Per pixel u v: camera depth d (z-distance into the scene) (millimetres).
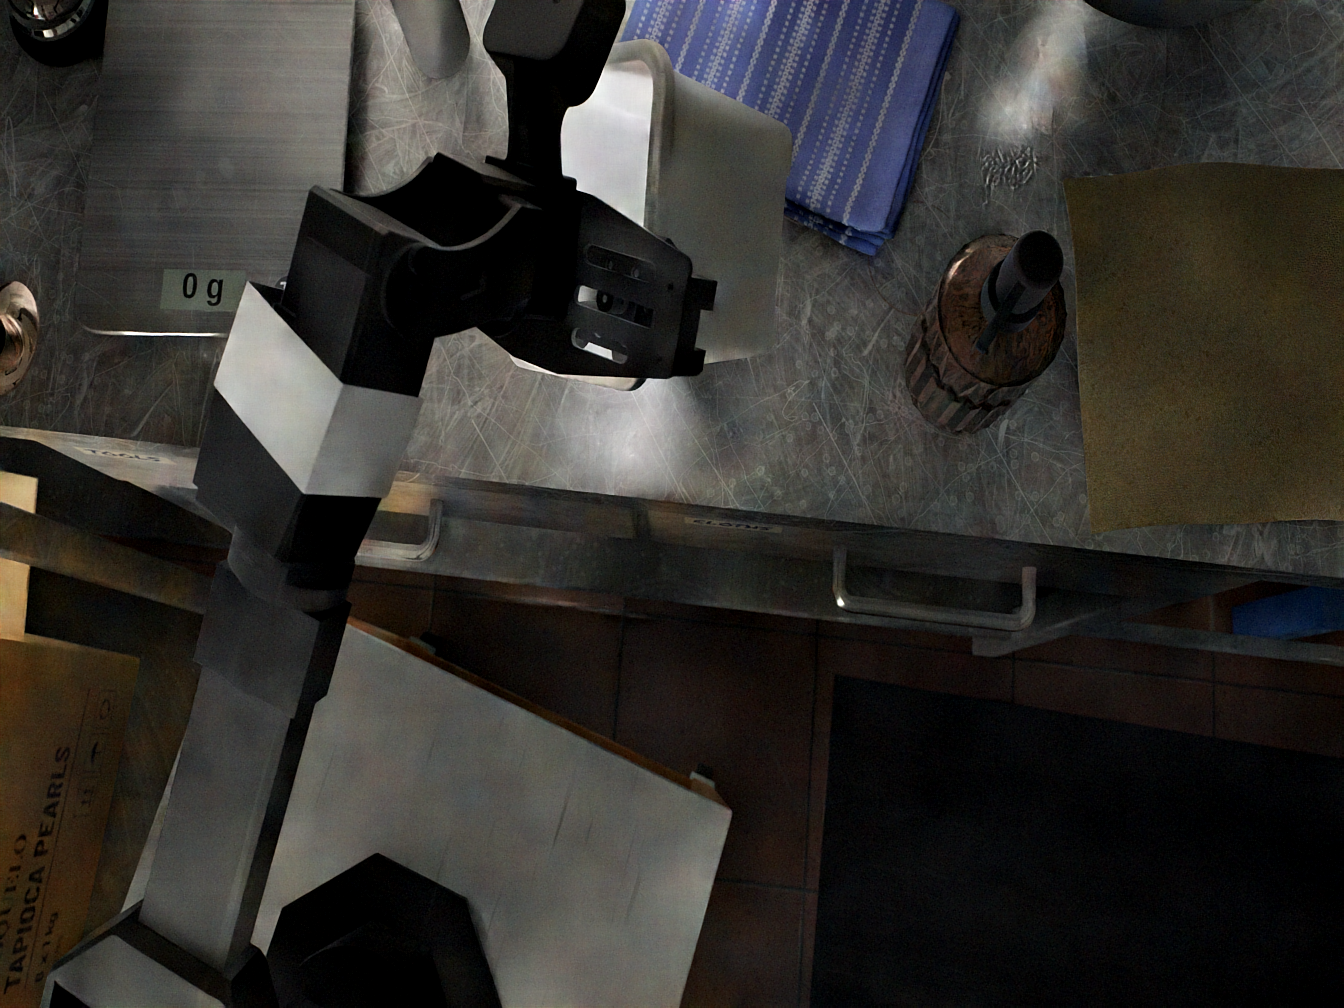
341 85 741
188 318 716
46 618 1370
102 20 773
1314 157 738
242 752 395
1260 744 1493
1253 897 1459
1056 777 1492
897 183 718
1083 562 750
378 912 841
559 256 440
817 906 1473
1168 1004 1439
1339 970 1438
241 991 411
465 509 834
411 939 836
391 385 373
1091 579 804
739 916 1477
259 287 386
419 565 1368
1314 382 706
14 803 1134
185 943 409
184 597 1224
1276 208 727
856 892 1472
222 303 716
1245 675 1511
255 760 394
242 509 379
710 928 1475
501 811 860
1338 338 711
